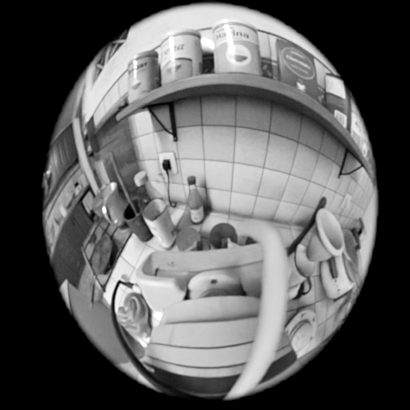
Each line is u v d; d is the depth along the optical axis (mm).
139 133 360
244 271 103
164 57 99
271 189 365
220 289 86
